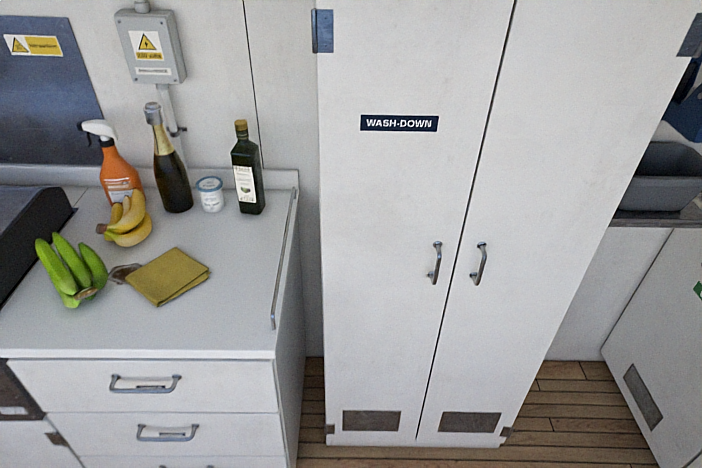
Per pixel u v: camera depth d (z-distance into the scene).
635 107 0.870
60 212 1.305
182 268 1.181
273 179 1.452
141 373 1.077
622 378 1.867
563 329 1.948
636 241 1.636
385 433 1.664
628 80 0.837
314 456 1.739
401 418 1.597
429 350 1.351
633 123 0.891
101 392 1.128
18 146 1.395
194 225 1.332
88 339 1.022
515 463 1.734
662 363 1.639
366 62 0.816
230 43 1.206
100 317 1.069
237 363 1.053
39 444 1.291
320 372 2.014
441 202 1.010
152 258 1.223
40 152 1.408
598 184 0.979
